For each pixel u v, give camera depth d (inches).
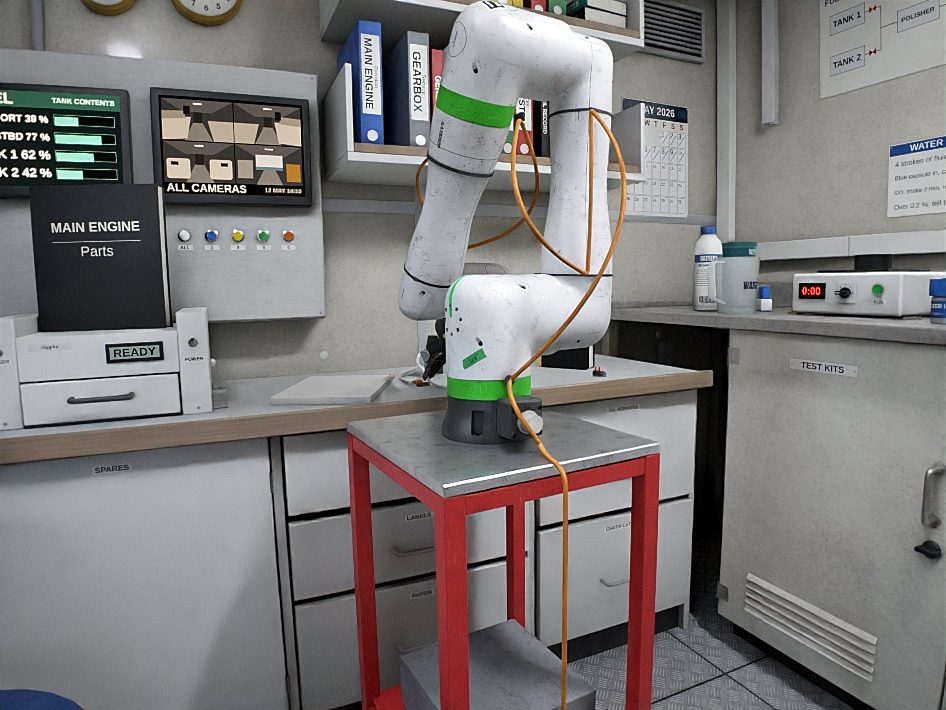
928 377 42.08
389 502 66.14
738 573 59.82
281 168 55.59
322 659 47.73
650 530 34.74
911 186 62.21
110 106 49.34
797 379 52.42
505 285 35.43
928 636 42.63
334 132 57.78
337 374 64.61
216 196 53.58
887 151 64.39
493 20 32.17
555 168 38.63
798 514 53.00
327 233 64.59
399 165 56.11
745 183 82.90
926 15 58.93
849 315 56.65
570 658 60.08
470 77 33.45
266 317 57.92
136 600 41.58
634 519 35.17
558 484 31.15
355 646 48.80
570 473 31.50
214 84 53.92
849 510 48.39
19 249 48.92
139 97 51.51
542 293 36.40
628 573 60.13
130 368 42.82
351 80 52.62
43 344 40.37
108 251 45.36
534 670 39.91
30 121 47.02
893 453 44.77
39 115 47.24
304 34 61.51
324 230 64.43
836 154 70.06
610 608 59.63
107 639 40.98
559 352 65.81
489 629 45.02
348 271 65.93
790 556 53.97
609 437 35.90
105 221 45.09
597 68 36.59
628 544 59.73
